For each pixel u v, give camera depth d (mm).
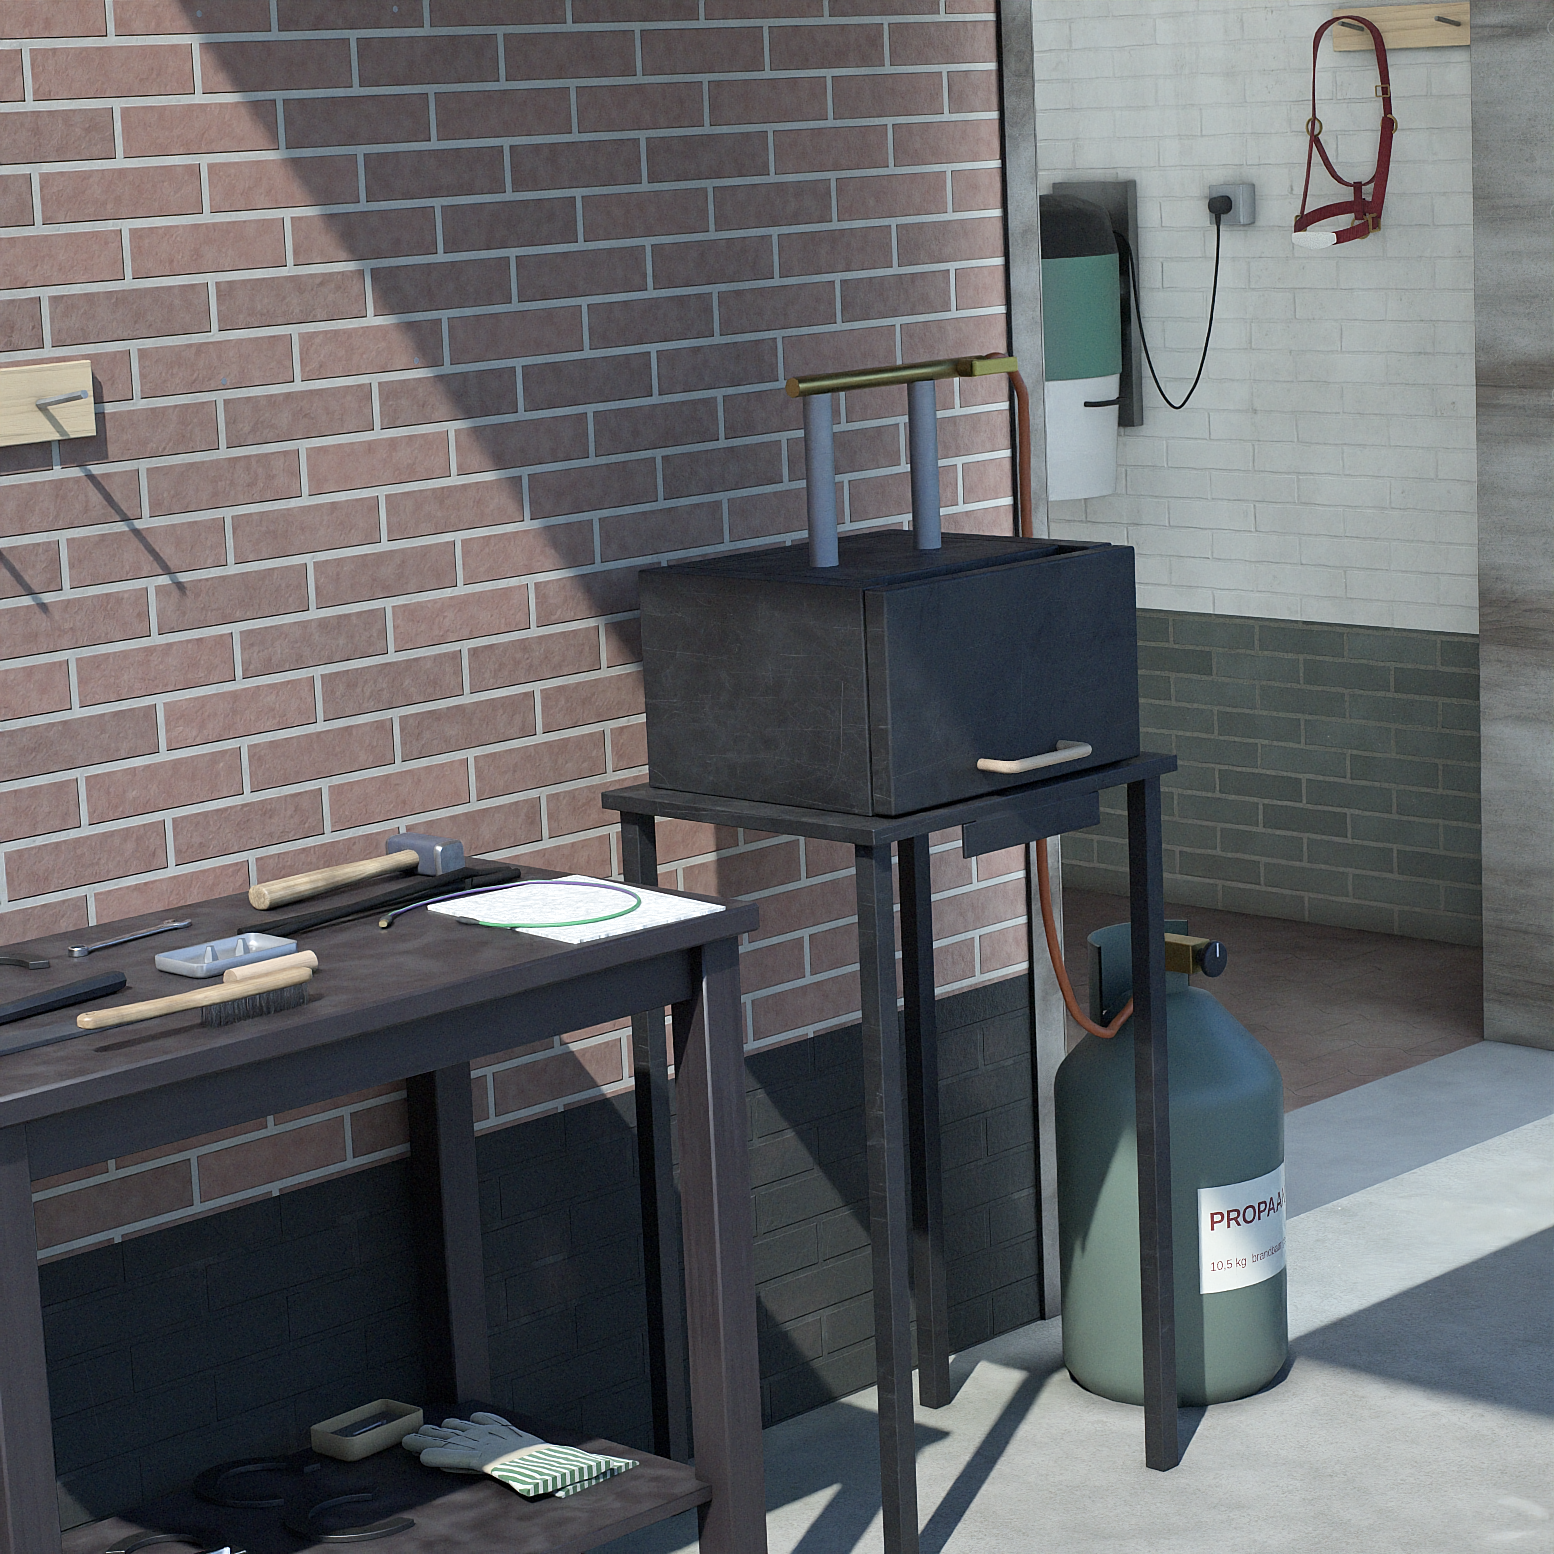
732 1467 4116
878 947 4249
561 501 4532
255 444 4197
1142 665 7938
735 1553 4132
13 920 4025
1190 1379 4920
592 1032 4650
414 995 3704
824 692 4291
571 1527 4029
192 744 4173
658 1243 4585
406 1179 4456
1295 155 7460
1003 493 5105
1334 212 7351
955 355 5011
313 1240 4363
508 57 4408
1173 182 7680
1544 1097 6348
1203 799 7881
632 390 4599
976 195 5011
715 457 4710
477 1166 4534
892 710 4229
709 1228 4072
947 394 5007
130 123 4037
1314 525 7571
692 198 4641
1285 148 7474
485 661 4469
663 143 4597
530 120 4441
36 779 4029
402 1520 4048
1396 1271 5466
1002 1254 5252
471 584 4443
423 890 4108
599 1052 4662
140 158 4050
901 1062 5064
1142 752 4605
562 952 3846
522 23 4418
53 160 3972
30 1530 3453
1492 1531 4477
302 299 4225
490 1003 3824
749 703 4378
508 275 4439
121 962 3891
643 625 4481
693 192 4641
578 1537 4000
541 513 4511
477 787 4479
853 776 4280
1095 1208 4926
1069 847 8160
